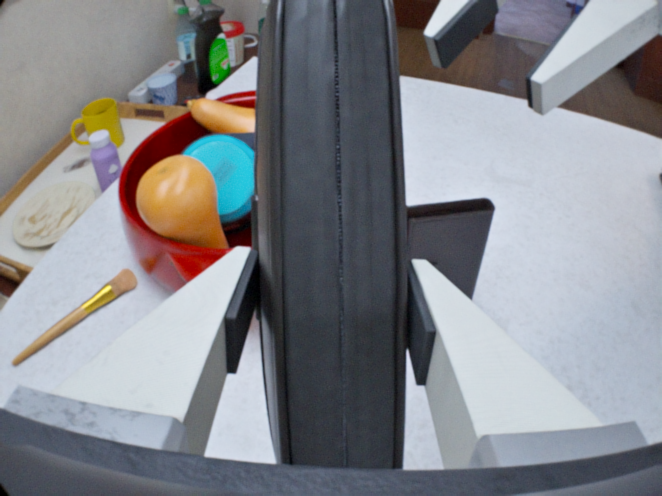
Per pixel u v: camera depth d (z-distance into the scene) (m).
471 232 0.372
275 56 0.091
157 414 0.056
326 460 0.095
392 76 0.093
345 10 0.090
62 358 0.398
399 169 0.095
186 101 1.188
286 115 0.091
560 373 0.389
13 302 0.443
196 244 0.406
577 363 0.395
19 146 0.940
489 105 0.728
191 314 0.085
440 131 0.667
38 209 0.856
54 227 0.821
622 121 2.214
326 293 0.092
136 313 0.439
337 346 0.093
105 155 0.824
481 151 0.632
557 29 3.236
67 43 0.993
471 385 0.072
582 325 0.425
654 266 0.478
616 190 0.577
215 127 0.536
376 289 0.094
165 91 1.170
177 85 1.303
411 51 2.716
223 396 0.379
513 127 0.681
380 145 0.093
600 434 0.057
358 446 0.095
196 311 0.086
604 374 0.385
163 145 0.541
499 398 0.069
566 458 0.053
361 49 0.091
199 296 0.092
